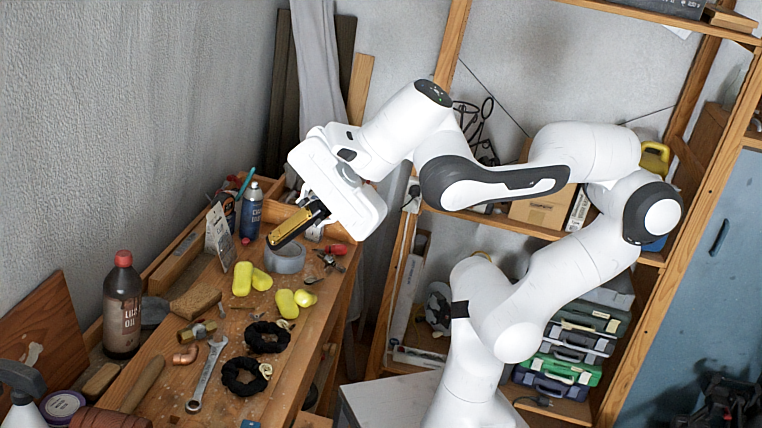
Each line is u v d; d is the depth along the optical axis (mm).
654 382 2435
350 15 2484
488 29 2411
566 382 2472
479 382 1298
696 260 2213
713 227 2156
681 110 2351
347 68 2517
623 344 2585
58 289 1291
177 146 1743
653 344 2372
